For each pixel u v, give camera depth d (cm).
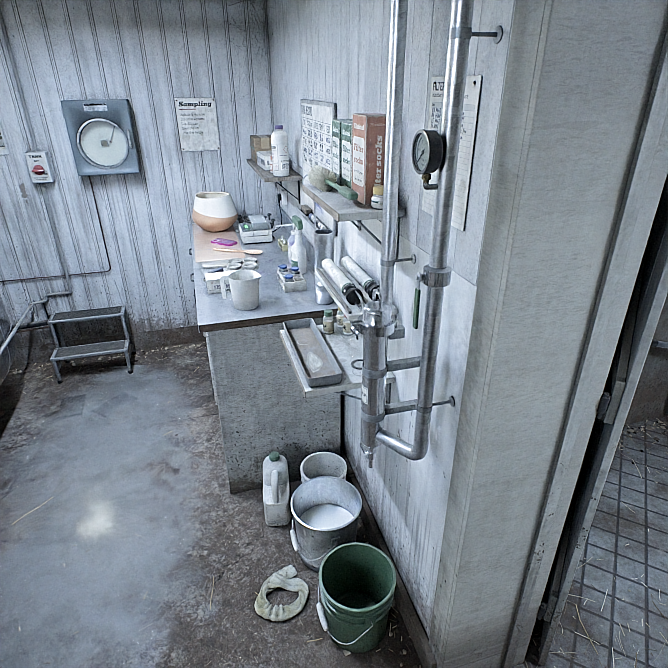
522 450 115.1
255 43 289.5
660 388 270.0
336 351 173.4
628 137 85.6
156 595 185.9
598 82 79.6
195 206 297.1
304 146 233.1
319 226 211.7
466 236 105.1
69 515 220.7
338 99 178.3
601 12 74.7
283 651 167.3
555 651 166.6
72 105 271.0
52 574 194.2
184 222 326.9
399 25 104.9
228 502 226.9
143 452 258.1
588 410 115.2
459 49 83.7
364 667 162.5
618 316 104.2
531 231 88.8
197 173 315.7
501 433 110.5
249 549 204.0
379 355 122.9
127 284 334.7
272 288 221.7
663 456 252.5
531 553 134.8
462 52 83.9
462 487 120.9
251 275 204.3
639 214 93.7
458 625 141.9
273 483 204.5
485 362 102.9
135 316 346.1
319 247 193.6
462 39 83.0
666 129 87.0
